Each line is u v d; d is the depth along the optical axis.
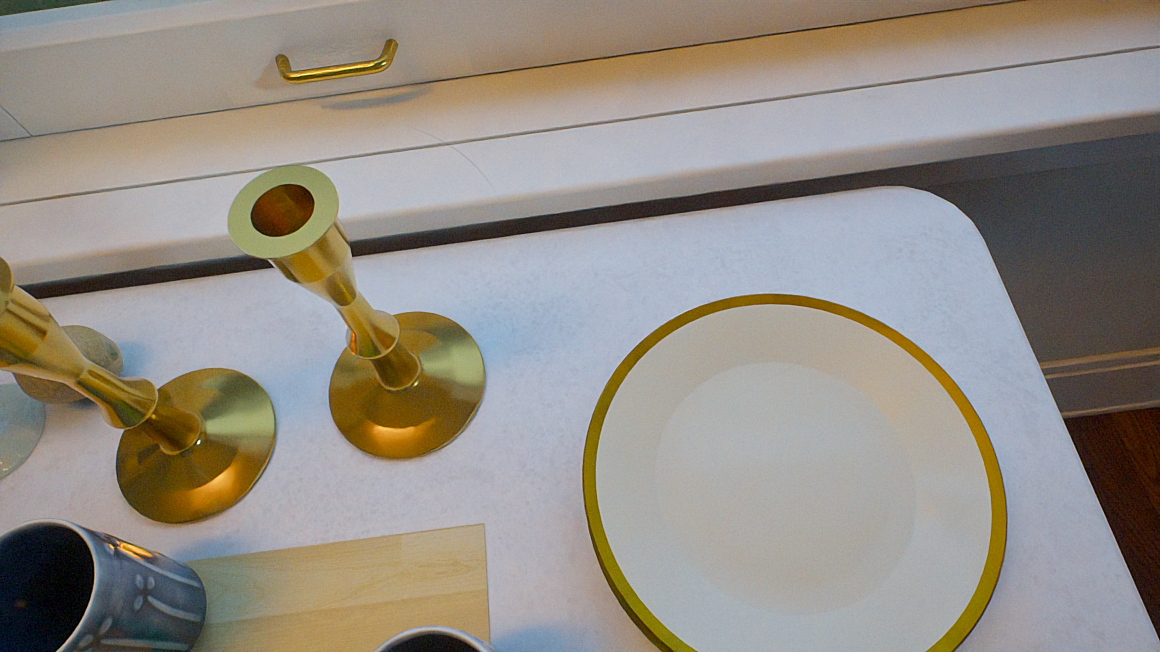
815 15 0.481
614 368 0.422
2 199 0.478
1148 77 0.453
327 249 0.285
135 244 0.454
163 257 0.464
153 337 0.455
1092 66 0.460
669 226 0.463
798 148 0.448
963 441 0.348
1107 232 0.668
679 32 0.481
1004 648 0.343
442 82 0.496
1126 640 0.340
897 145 0.446
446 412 0.410
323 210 0.276
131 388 0.354
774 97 0.469
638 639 0.356
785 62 0.481
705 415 0.374
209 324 0.456
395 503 0.396
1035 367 0.404
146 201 0.468
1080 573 0.355
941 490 0.343
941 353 0.411
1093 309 0.817
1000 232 0.648
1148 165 0.581
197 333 0.454
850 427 0.365
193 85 0.476
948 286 0.429
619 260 0.455
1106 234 0.671
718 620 0.325
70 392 0.414
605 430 0.363
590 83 0.486
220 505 0.399
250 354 0.444
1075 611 0.347
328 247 0.285
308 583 0.379
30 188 0.481
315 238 0.270
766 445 0.364
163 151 0.487
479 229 0.536
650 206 0.534
